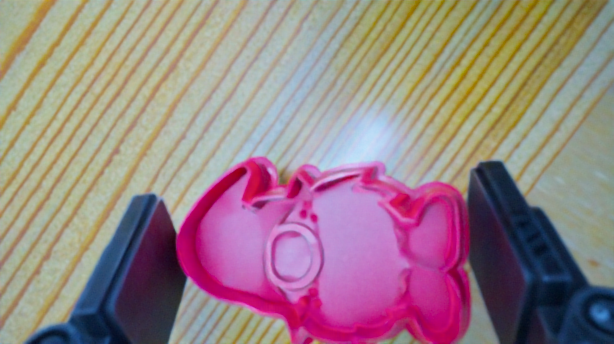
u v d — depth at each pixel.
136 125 0.165
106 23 0.173
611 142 0.134
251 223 0.127
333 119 0.149
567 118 0.134
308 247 0.123
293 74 0.154
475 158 0.138
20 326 0.166
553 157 0.134
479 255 0.115
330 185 0.126
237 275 0.126
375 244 0.119
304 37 0.155
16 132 0.176
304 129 0.151
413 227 0.117
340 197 0.122
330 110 0.150
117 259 0.103
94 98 0.170
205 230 0.130
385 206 0.122
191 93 0.162
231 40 0.161
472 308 0.137
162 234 0.121
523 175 0.135
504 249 0.096
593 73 0.134
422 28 0.146
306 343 0.125
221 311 0.150
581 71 0.135
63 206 0.168
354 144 0.147
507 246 0.094
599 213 0.133
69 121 0.171
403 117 0.144
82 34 0.174
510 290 0.095
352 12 0.152
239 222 0.128
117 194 0.163
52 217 0.168
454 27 0.144
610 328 0.077
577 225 0.133
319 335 0.114
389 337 0.112
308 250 0.123
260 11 0.159
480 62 0.141
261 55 0.157
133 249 0.106
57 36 0.177
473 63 0.142
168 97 0.163
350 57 0.150
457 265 0.109
